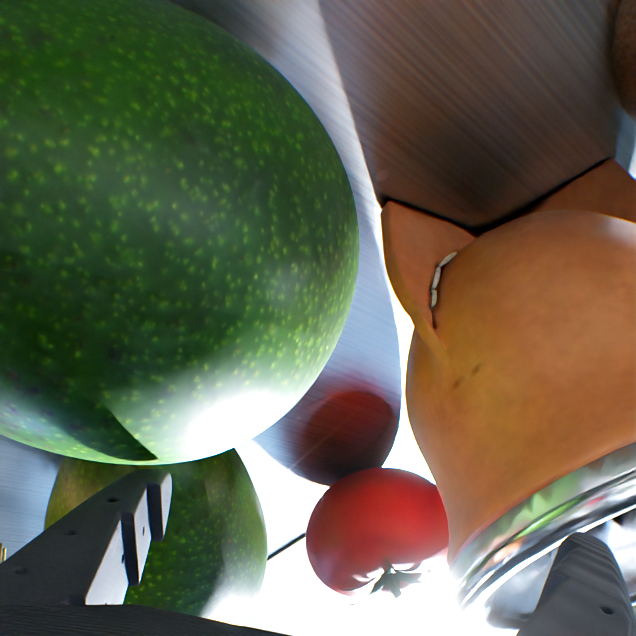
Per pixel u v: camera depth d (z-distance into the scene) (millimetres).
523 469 129
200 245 91
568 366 131
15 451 213
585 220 145
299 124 101
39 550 93
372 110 145
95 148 84
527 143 162
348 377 224
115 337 92
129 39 87
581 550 103
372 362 220
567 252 138
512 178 170
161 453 115
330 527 257
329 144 109
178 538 175
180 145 87
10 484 227
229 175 91
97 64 85
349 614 437
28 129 82
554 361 133
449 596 462
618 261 135
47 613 61
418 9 130
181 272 91
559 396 130
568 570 98
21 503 238
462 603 145
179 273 91
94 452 112
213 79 92
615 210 168
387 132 151
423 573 270
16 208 83
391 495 252
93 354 93
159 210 87
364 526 250
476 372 143
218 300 95
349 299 120
